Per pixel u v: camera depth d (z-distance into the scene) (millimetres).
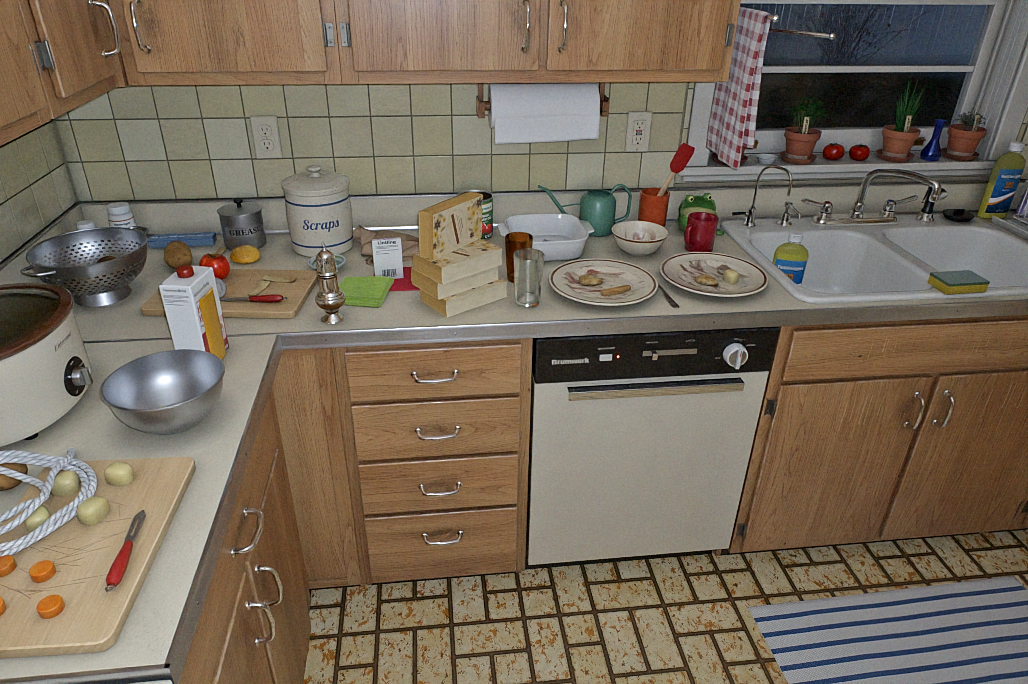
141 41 1473
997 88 2164
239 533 1214
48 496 1043
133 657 844
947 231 2141
